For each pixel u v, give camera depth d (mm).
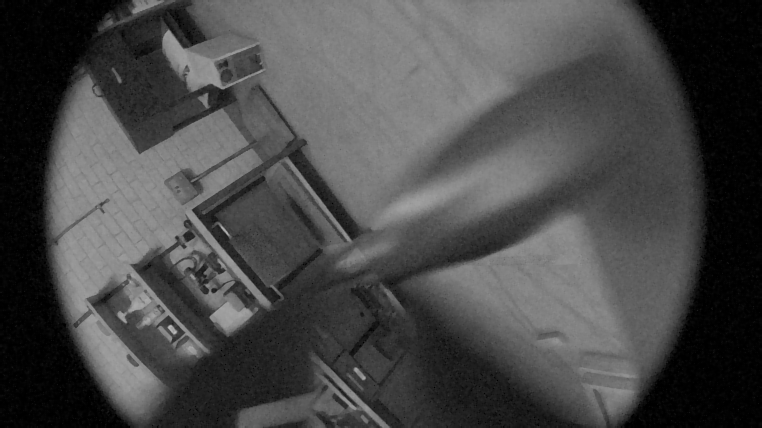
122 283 1795
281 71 1703
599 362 1319
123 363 1710
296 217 2406
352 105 1482
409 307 76
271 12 1438
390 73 1208
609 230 185
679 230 150
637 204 162
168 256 2004
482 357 51
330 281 98
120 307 1776
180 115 2193
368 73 1285
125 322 1627
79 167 1754
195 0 1842
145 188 1988
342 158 1843
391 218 65
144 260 1914
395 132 1399
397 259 69
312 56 1450
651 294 186
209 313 2085
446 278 1895
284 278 2432
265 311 65
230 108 2416
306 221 2307
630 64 125
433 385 54
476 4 158
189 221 1563
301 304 69
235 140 2402
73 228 1683
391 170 1593
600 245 196
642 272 183
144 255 1919
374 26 1114
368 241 80
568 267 1194
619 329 1183
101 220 1798
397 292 95
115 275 1795
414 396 69
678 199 142
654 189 150
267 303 1666
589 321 1284
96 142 1839
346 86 1426
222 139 2346
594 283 1147
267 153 2390
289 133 2009
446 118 1164
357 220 2232
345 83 1418
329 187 2204
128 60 1604
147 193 1991
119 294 1788
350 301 2715
